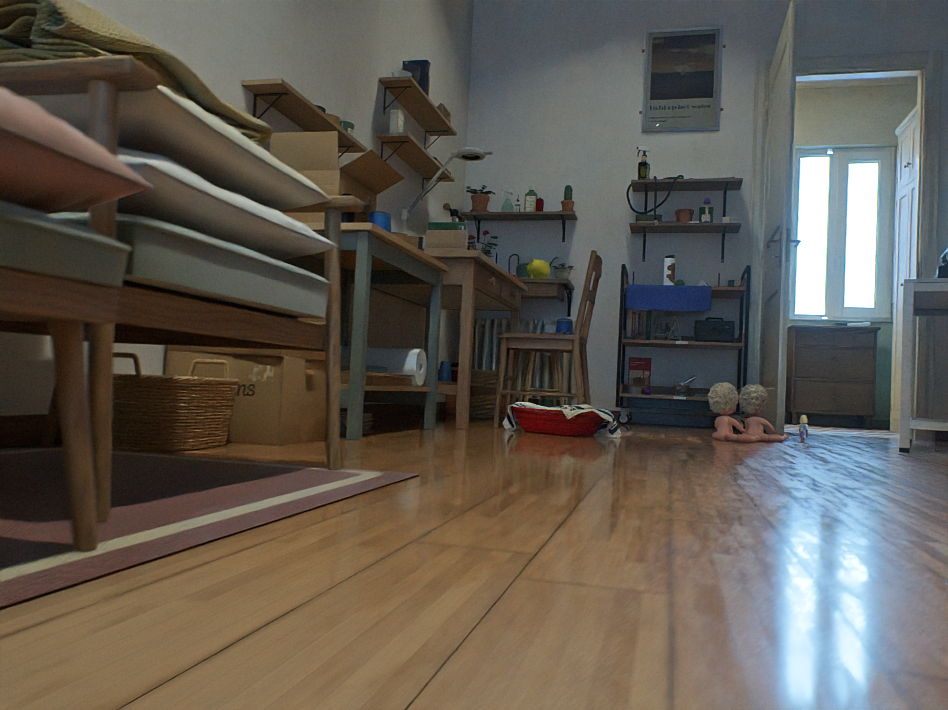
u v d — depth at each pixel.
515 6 5.521
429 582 0.769
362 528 1.031
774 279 4.372
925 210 4.802
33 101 1.102
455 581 0.778
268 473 1.509
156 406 1.896
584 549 0.967
